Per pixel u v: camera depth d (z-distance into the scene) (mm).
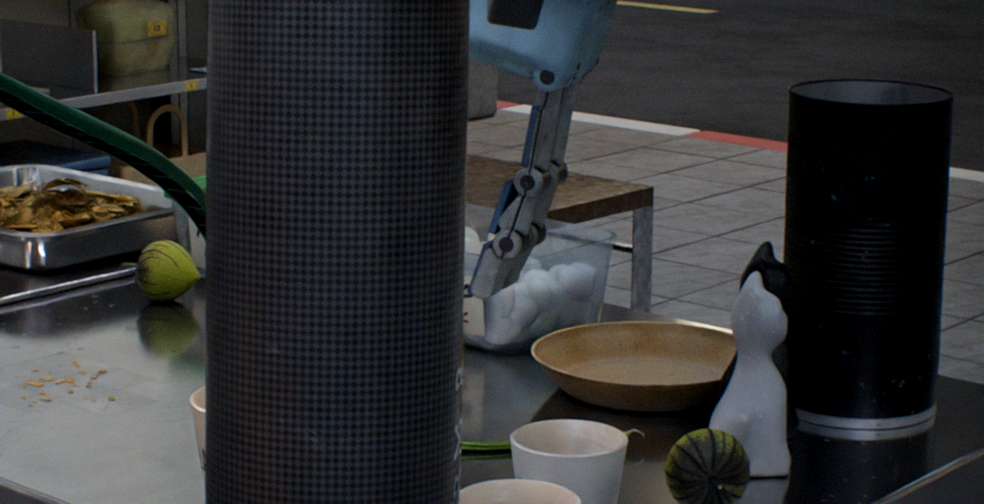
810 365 1282
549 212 3810
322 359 514
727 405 1188
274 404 519
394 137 509
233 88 516
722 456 1117
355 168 508
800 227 1273
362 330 514
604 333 1419
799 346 1287
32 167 1883
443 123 519
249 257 518
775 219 5817
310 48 504
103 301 1584
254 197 515
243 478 527
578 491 1095
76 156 4238
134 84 4267
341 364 514
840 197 1247
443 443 533
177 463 1222
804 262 1274
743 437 1179
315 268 511
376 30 504
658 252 5438
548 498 1046
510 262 1079
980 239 5563
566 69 1045
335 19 502
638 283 4029
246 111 513
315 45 503
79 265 1661
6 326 1515
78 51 4197
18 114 4020
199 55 4755
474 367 1410
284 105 507
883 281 1252
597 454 1090
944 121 1248
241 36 512
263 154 512
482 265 1078
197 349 1455
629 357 1412
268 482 522
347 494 519
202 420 1129
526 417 1304
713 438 1122
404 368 520
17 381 1382
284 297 514
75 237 1644
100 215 1720
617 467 1103
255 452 523
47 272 1648
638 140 6992
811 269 1270
